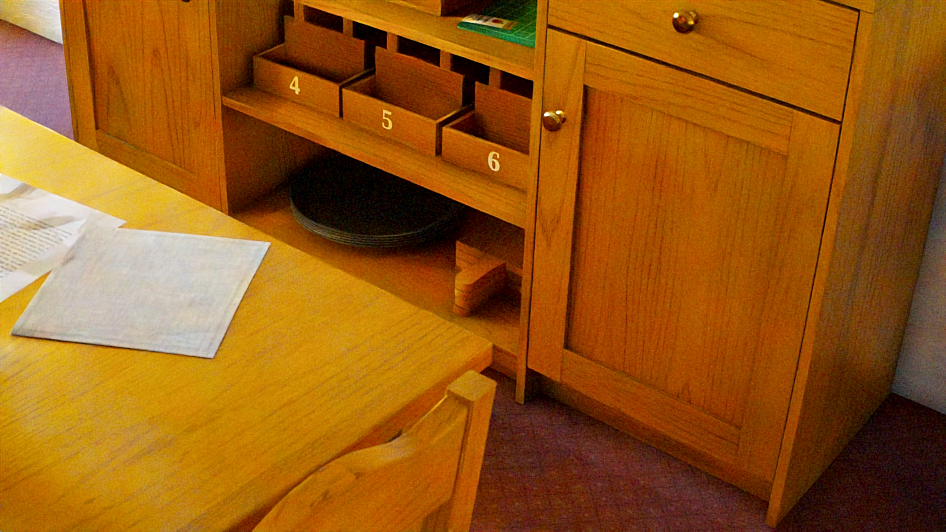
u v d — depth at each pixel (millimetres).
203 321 1241
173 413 1126
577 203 2101
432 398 1177
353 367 1189
